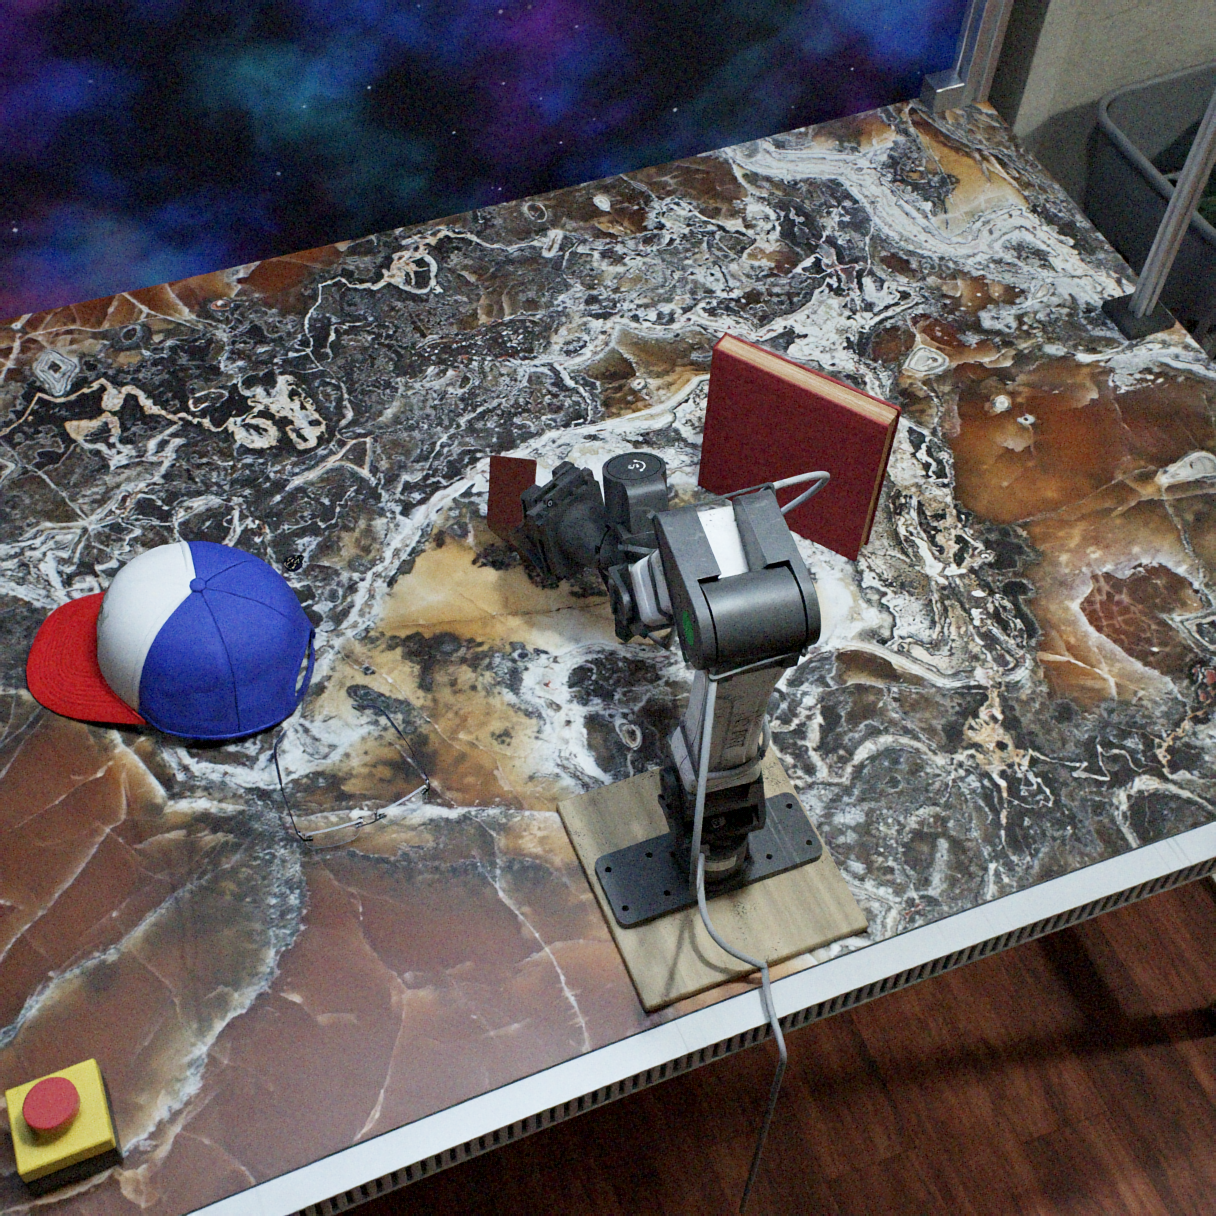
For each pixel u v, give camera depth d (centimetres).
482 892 150.2
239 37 176.4
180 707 154.1
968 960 152.3
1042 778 159.0
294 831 153.5
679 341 193.1
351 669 164.4
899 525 177.3
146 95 177.4
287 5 175.7
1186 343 194.5
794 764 159.1
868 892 151.3
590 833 152.7
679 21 196.5
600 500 158.0
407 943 147.1
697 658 119.5
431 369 189.4
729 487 177.1
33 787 155.7
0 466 179.0
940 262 202.1
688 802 138.6
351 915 148.6
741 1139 216.5
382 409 185.5
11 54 168.7
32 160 178.3
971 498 179.8
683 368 190.5
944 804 157.0
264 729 159.0
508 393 187.5
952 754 160.3
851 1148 216.3
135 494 177.2
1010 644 168.3
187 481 178.5
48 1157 130.4
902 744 160.8
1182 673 166.7
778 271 200.6
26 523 174.4
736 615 118.0
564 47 192.9
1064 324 196.1
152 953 146.1
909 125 217.6
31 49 169.0
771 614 118.4
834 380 161.0
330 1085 139.5
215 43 175.9
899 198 209.0
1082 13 251.3
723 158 213.0
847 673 165.6
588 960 146.6
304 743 159.2
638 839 152.5
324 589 170.2
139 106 178.1
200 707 154.1
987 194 209.7
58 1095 130.7
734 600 118.3
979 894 151.5
